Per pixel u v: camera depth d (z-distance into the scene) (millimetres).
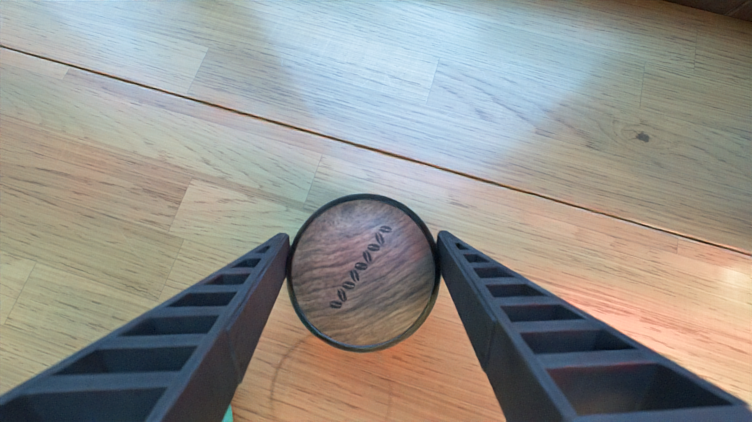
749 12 209
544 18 214
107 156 192
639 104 200
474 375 165
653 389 65
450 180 188
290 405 162
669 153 192
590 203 185
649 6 216
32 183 188
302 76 204
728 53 208
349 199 125
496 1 217
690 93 201
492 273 103
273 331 170
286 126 198
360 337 111
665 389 63
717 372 165
